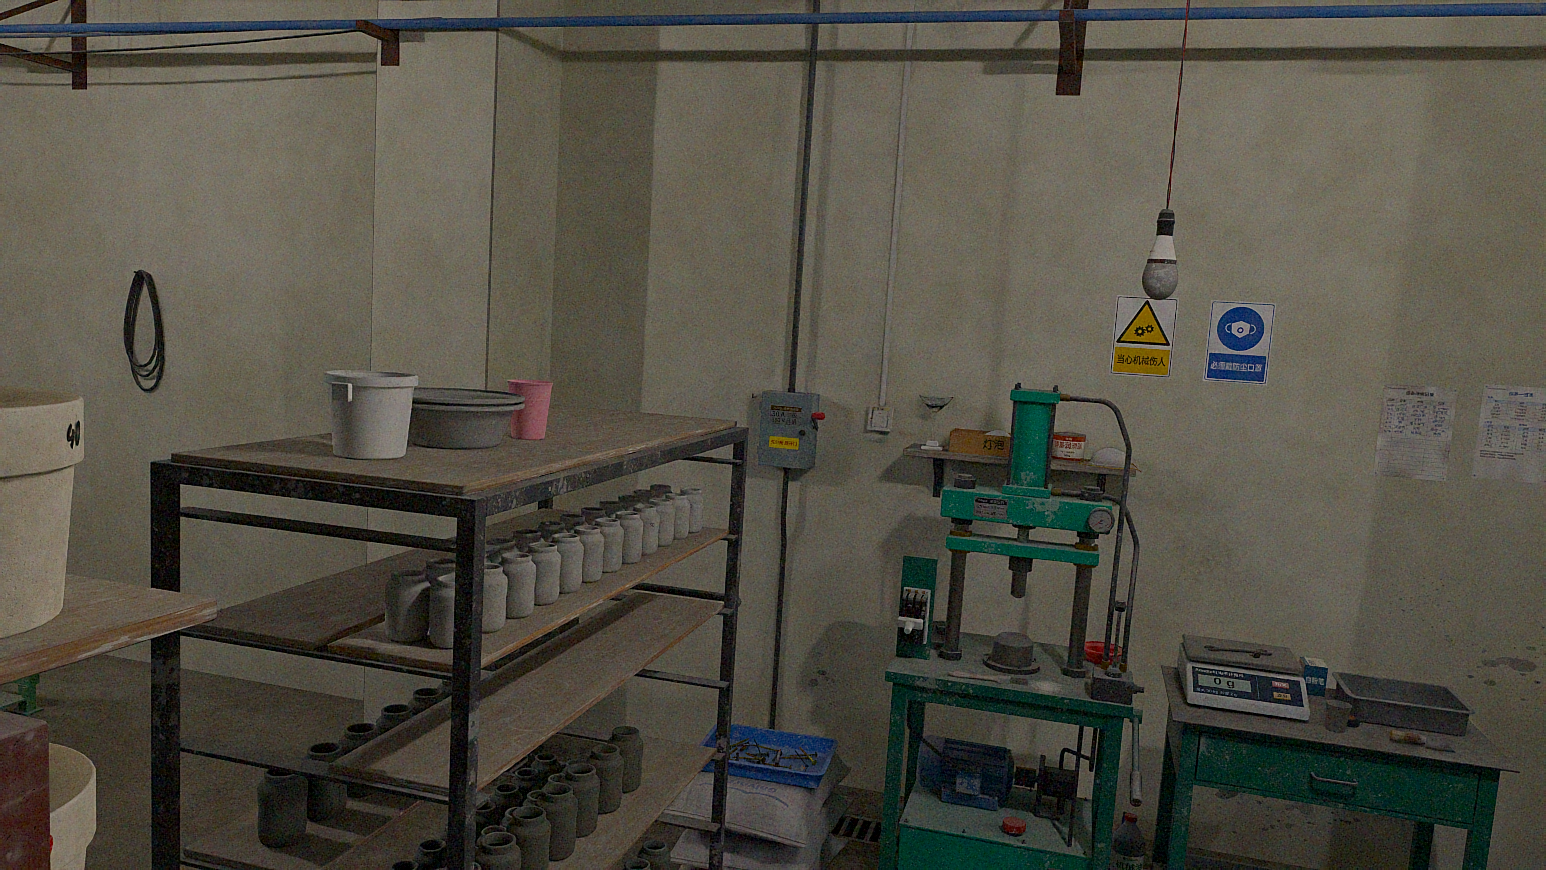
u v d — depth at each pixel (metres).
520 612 1.881
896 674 3.006
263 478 1.646
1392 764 2.749
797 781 3.244
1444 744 2.739
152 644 1.734
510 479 1.701
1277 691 2.938
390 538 1.637
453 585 1.690
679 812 3.179
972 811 3.200
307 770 1.719
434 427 1.911
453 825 1.612
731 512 2.796
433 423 1.908
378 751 1.773
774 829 3.125
